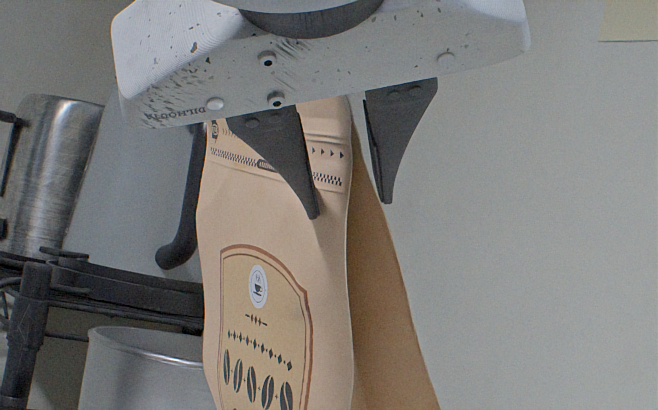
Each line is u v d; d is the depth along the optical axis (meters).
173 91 0.450
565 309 1.174
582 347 1.146
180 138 1.403
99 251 1.393
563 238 1.192
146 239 1.392
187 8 0.449
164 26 0.452
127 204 1.392
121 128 1.403
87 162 1.436
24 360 1.277
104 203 1.398
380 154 0.518
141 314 1.361
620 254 1.121
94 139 1.437
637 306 1.093
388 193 0.541
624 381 1.093
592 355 1.133
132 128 1.399
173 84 0.448
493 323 1.265
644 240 1.098
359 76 0.463
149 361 0.987
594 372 1.127
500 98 1.312
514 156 1.277
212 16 0.444
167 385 0.984
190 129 1.407
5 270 1.539
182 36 0.445
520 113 1.279
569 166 1.200
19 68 1.712
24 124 1.564
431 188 1.398
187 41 0.443
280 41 0.442
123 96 0.454
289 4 0.392
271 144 0.495
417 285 1.393
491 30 0.460
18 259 1.538
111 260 1.390
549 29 1.258
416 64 0.464
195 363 0.981
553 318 1.187
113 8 1.756
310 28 0.433
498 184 1.293
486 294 1.282
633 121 1.133
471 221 1.324
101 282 1.379
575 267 1.171
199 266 1.426
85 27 1.743
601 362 1.121
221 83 0.451
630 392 1.085
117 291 1.379
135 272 1.390
